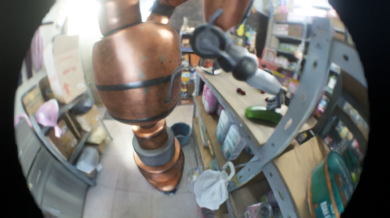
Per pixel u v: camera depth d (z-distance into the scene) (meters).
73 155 0.487
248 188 0.371
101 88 0.239
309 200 0.064
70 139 0.499
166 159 0.617
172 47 0.266
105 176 0.809
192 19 1.387
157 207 0.695
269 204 0.219
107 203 0.570
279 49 1.149
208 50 0.148
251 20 1.375
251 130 0.238
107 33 0.141
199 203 0.299
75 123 0.657
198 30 0.125
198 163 1.055
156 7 0.271
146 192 0.801
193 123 1.288
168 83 0.314
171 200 0.776
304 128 0.259
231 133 0.458
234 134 0.432
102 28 0.125
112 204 0.585
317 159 0.140
